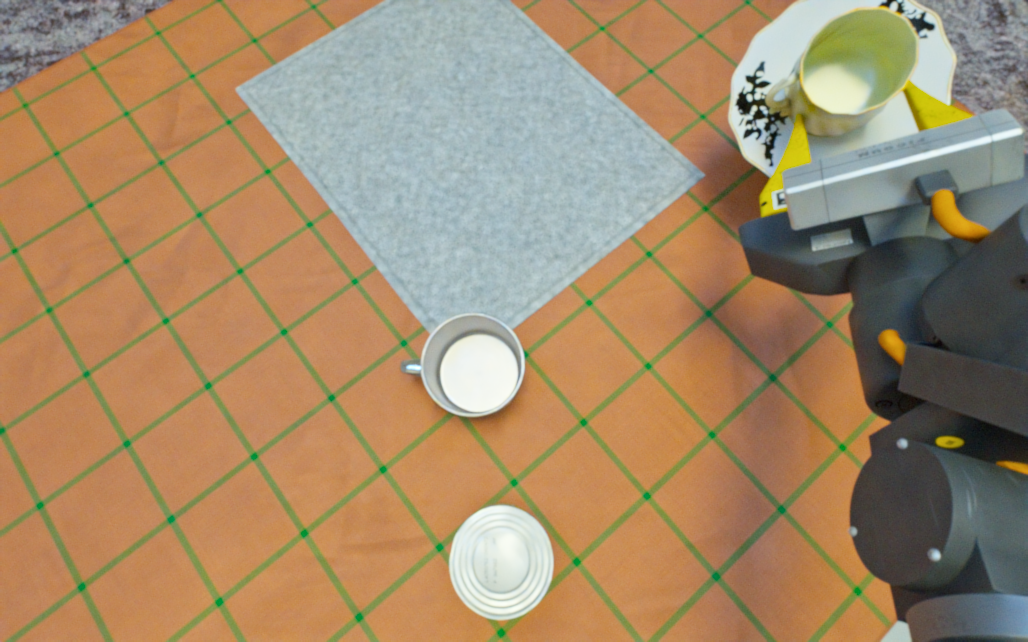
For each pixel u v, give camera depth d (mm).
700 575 468
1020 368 177
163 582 466
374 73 640
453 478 494
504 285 552
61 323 542
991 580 163
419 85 634
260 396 518
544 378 525
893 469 207
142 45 658
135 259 565
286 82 635
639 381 524
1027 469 204
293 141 608
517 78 638
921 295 240
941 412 206
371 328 541
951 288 206
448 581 466
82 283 556
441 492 490
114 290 554
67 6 614
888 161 241
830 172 256
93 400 517
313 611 459
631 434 507
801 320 544
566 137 611
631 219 577
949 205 213
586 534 479
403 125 616
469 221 576
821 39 371
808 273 303
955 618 166
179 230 576
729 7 680
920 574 180
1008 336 186
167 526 480
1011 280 182
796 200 263
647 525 481
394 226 573
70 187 593
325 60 646
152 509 485
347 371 526
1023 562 169
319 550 474
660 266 563
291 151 604
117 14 653
